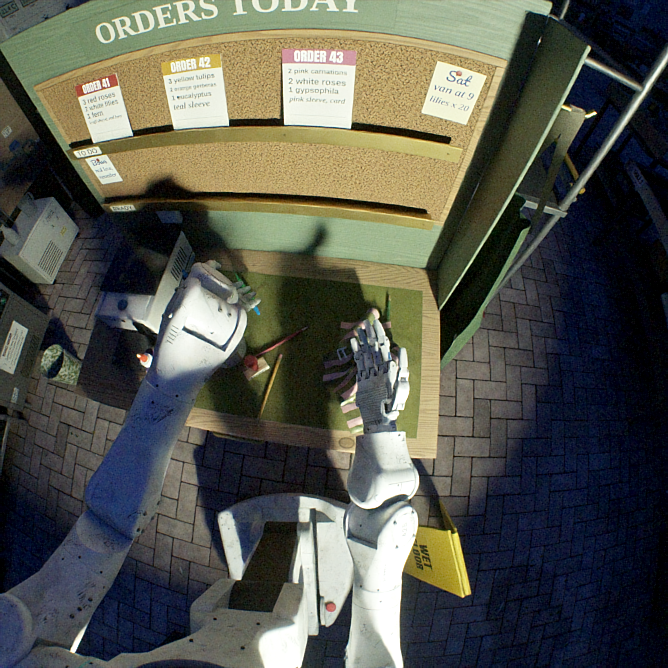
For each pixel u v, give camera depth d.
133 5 0.257
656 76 0.379
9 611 0.166
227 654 0.267
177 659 0.231
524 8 0.235
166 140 0.468
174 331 0.376
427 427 0.677
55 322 1.785
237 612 0.430
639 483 1.398
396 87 0.394
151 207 0.638
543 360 1.737
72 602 0.229
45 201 1.660
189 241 0.832
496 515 1.405
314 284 0.806
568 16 3.860
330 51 0.348
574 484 1.442
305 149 0.528
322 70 0.374
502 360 1.736
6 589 1.025
